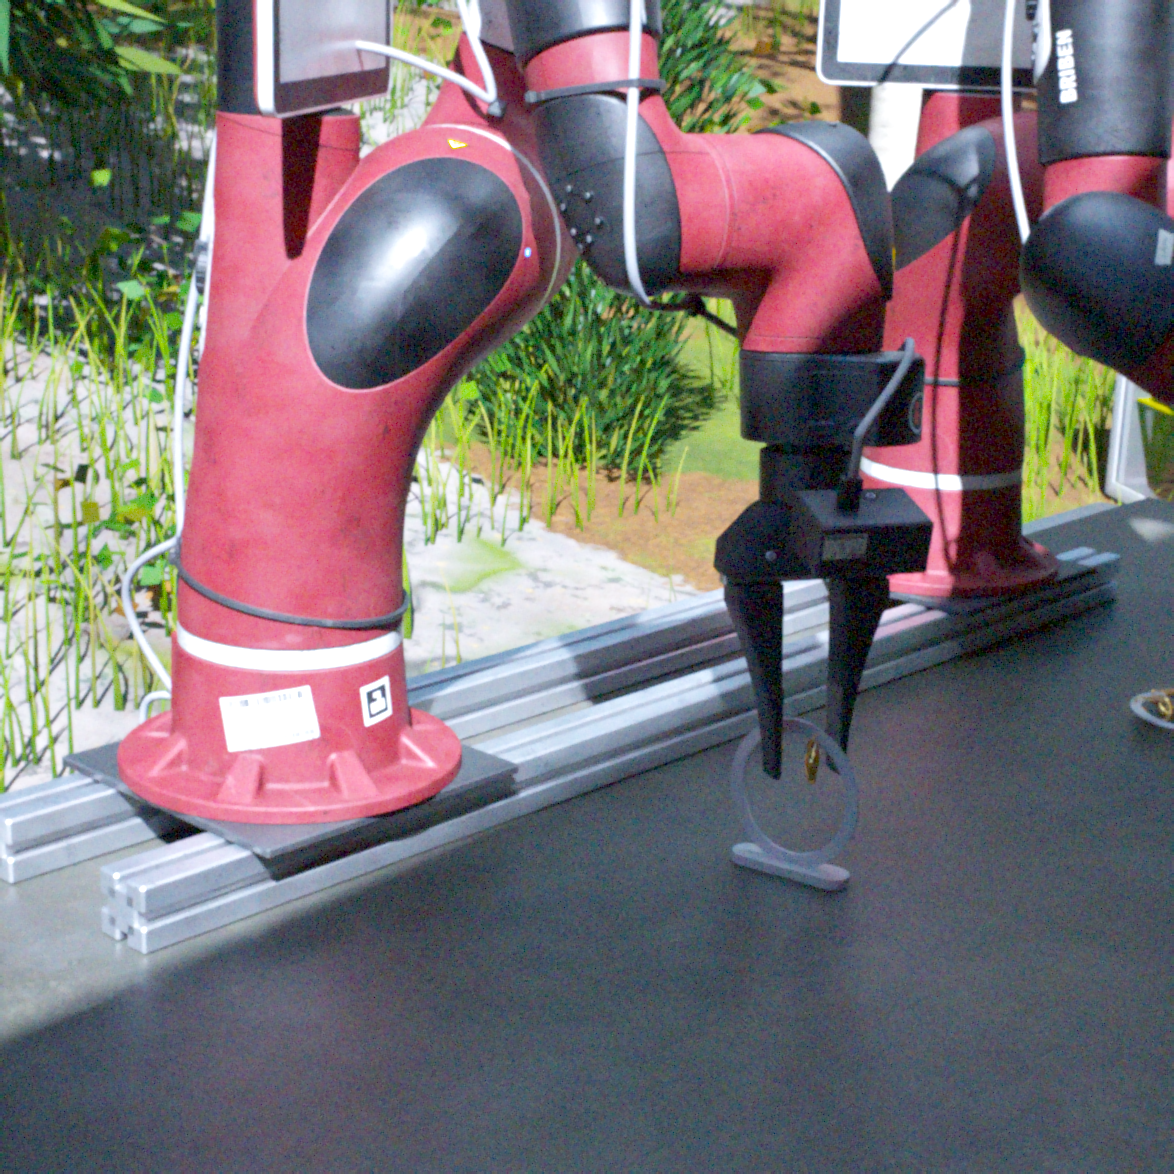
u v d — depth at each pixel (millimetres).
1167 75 1386
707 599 1728
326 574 1229
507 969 1167
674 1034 1102
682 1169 978
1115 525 2186
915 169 1651
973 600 1731
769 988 1156
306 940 1193
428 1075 1053
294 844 1210
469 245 1182
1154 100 1380
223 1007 1113
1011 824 1395
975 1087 1061
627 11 1109
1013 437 1762
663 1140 1002
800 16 11275
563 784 1400
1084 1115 1038
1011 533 1784
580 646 1596
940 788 1453
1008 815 1410
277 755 1253
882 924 1240
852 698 1268
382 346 1174
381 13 1300
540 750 1380
